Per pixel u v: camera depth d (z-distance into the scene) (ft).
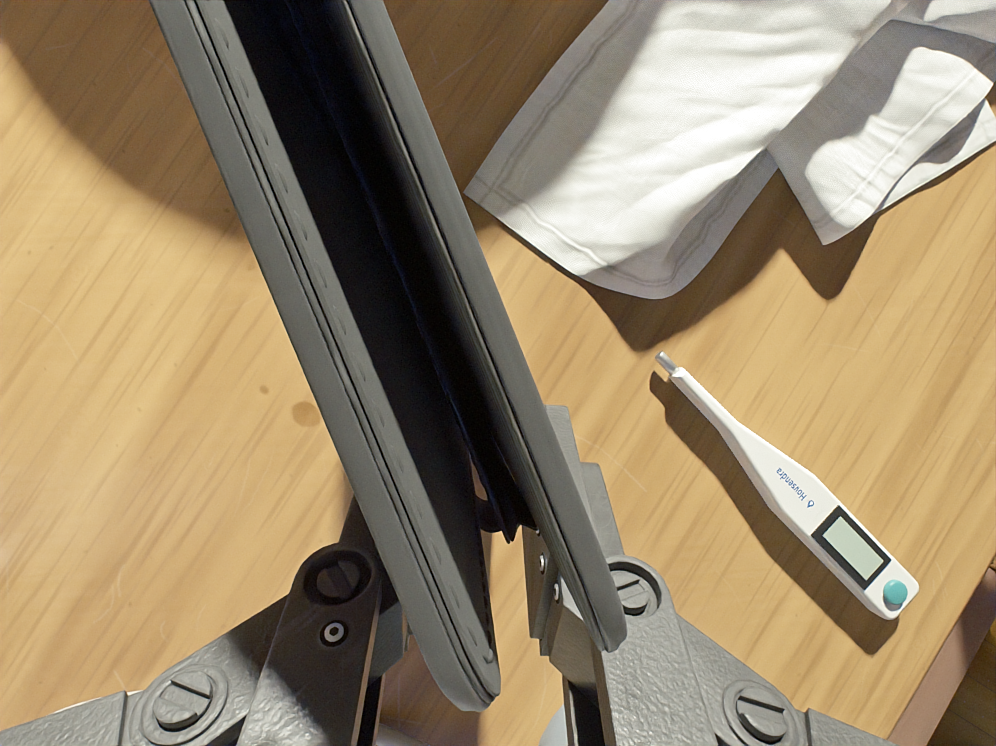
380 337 0.185
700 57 0.550
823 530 0.592
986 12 0.591
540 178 0.590
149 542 0.561
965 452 0.645
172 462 0.562
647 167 0.554
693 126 0.546
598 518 0.307
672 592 0.613
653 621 0.232
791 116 0.526
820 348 0.627
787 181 0.601
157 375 0.560
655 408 0.609
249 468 0.570
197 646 0.567
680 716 0.197
